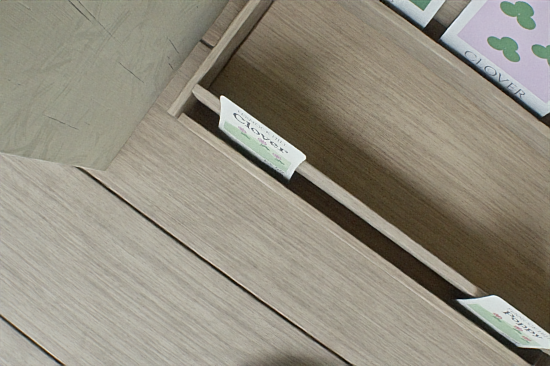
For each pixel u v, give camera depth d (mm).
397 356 619
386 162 612
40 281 623
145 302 622
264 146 545
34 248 624
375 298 620
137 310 621
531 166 612
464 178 612
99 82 459
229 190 624
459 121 613
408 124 613
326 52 616
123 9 412
